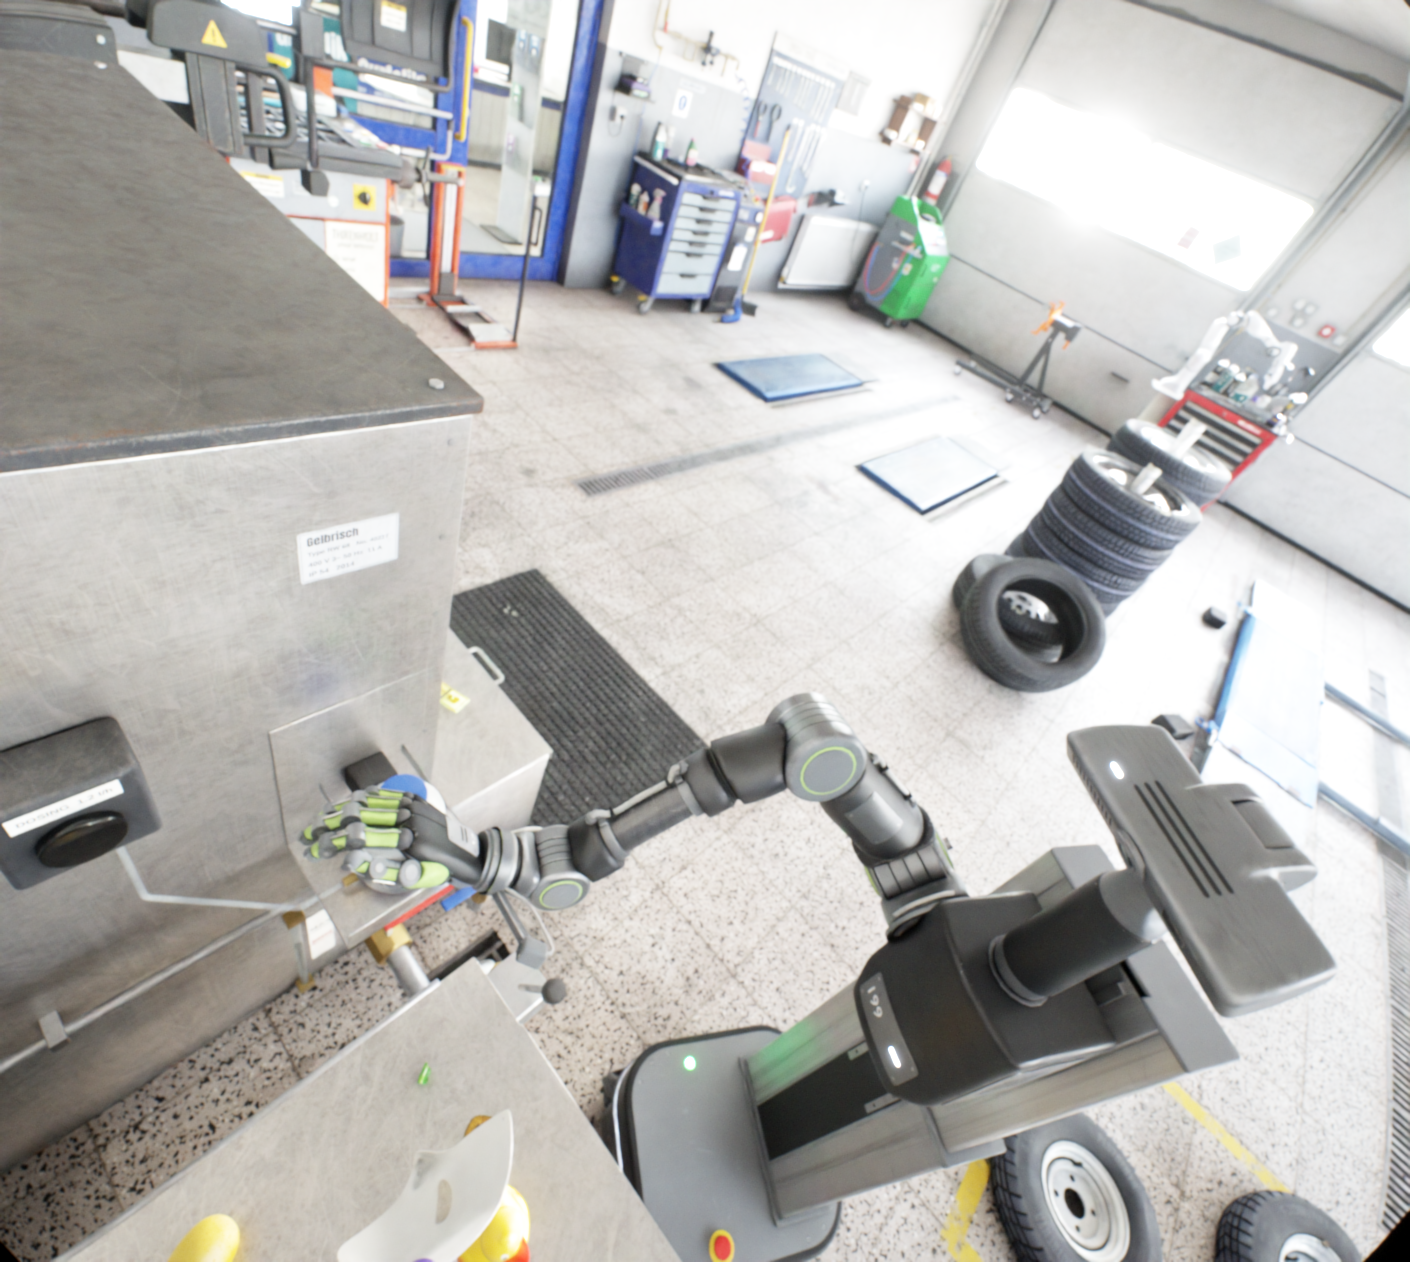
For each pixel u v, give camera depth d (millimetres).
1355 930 2756
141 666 664
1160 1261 1552
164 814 817
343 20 3007
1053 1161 1674
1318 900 2818
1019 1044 634
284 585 720
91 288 648
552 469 3295
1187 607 4602
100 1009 932
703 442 4027
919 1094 724
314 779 974
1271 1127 1999
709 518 3435
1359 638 5239
